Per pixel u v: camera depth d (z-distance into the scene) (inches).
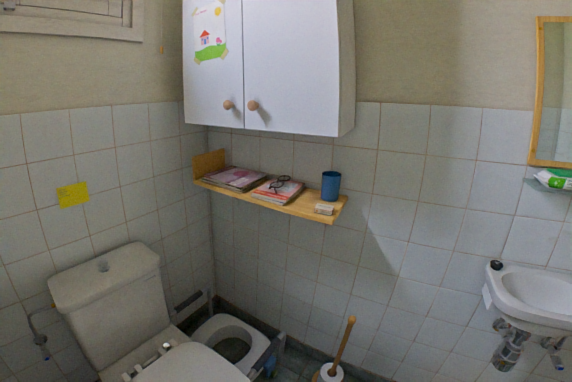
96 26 26.88
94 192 29.00
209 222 47.85
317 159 32.11
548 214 13.69
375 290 27.57
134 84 33.16
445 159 21.46
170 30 37.07
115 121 31.02
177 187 40.65
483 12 16.84
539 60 13.44
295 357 35.80
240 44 27.51
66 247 25.67
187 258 43.39
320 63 21.78
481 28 17.33
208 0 29.84
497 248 17.35
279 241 37.81
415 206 24.00
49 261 23.72
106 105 30.06
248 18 26.27
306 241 34.48
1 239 19.37
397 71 24.26
